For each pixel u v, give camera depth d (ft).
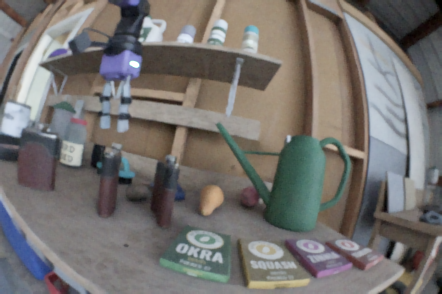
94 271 0.293
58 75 2.120
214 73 1.933
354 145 2.395
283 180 1.197
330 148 2.109
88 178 1.175
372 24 2.319
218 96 2.440
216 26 1.675
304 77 2.489
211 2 2.644
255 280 0.420
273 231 1.016
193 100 2.226
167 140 2.380
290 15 2.641
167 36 2.546
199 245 0.633
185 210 1.181
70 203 0.618
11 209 0.242
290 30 2.590
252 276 0.444
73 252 0.315
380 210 1.522
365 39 2.307
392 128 2.100
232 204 1.669
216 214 1.240
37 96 3.101
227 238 0.756
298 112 2.431
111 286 0.271
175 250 0.546
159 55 1.643
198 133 2.391
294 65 2.508
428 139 2.115
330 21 2.679
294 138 1.290
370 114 2.111
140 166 1.976
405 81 2.207
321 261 0.522
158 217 0.799
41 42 2.353
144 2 0.539
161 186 0.886
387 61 2.279
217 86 2.454
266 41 2.546
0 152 0.407
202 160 2.359
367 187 1.999
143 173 1.969
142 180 1.833
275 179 1.311
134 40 0.597
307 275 0.470
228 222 1.100
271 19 2.609
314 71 2.200
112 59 0.595
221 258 0.553
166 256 0.487
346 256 0.546
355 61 2.298
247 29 1.702
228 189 1.961
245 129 2.032
